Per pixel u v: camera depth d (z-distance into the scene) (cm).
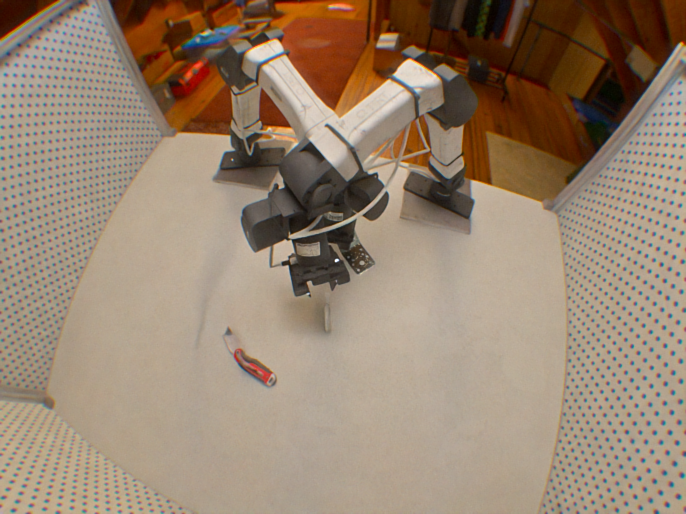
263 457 47.9
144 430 47.6
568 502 33.3
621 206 44.7
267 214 35.7
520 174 174.1
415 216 69.9
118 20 134.1
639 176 38.3
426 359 57.0
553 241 69.7
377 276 64.6
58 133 42.5
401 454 48.8
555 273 65.6
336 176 34.2
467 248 68.0
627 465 24.5
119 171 69.9
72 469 29.4
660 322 29.2
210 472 45.4
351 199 45.1
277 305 61.4
